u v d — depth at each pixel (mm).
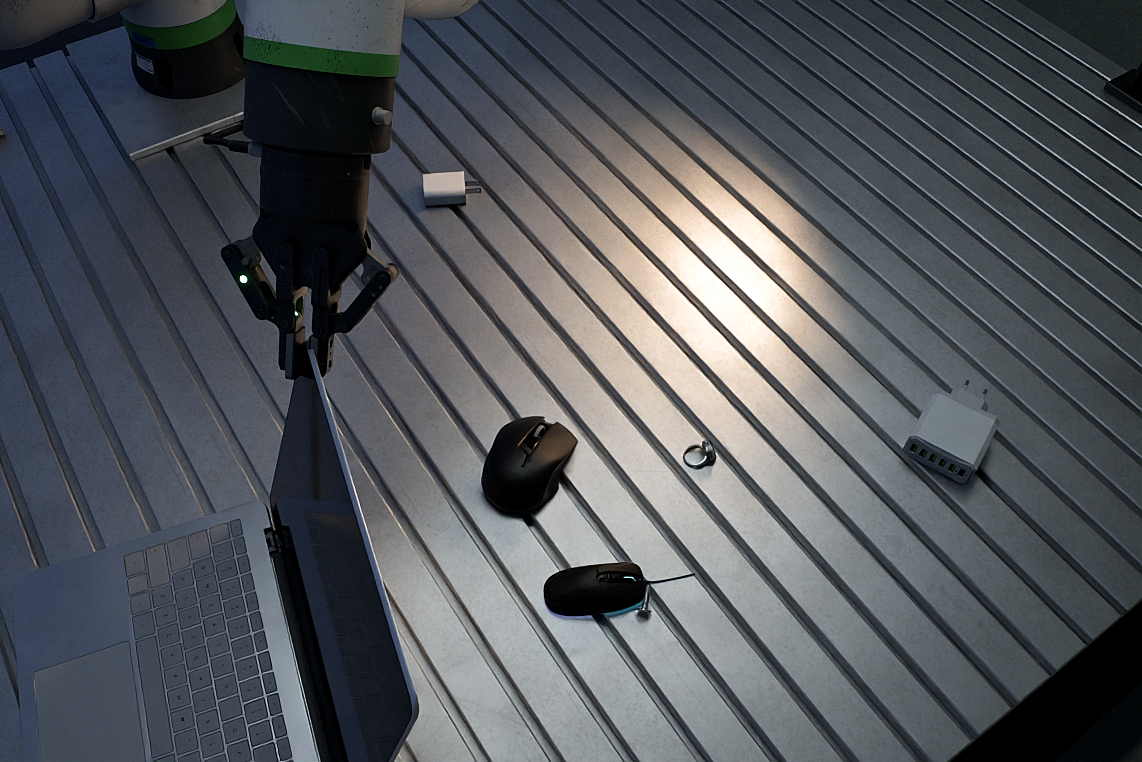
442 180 1111
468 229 1111
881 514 886
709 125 1211
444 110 1219
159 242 1074
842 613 828
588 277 1054
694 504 889
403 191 1129
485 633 812
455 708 786
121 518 869
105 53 1262
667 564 853
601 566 825
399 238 1084
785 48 1312
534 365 987
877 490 910
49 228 1085
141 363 974
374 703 633
